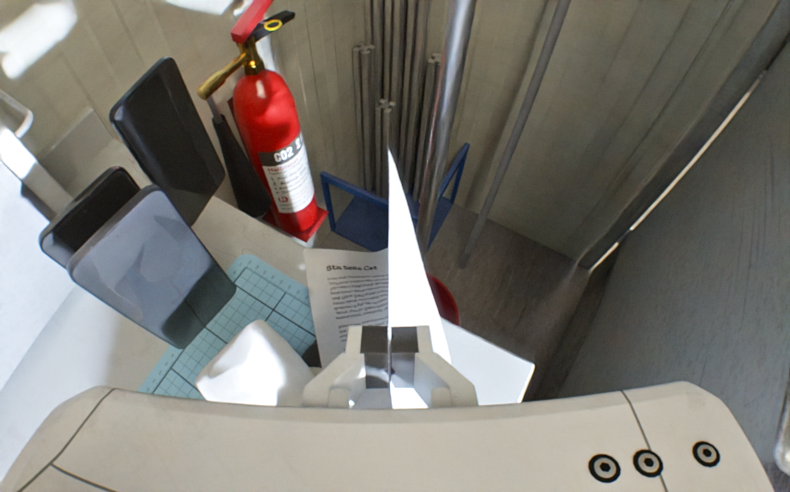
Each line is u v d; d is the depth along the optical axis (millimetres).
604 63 791
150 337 348
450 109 411
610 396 97
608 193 1072
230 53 633
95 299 366
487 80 1007
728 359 372
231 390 260
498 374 335
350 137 1249
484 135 1168
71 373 325
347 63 1015
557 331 1255
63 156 417
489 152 1212
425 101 1080
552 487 75
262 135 661
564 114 959
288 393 279
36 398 309
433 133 450
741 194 525
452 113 417
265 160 717
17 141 223
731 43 583
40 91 367
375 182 1510
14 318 264
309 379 274
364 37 1027
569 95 908
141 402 98
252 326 279
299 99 896
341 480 80
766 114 523
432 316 257
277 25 585
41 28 332
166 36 500
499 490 76
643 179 964
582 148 1008
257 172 770
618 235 1156
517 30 848
